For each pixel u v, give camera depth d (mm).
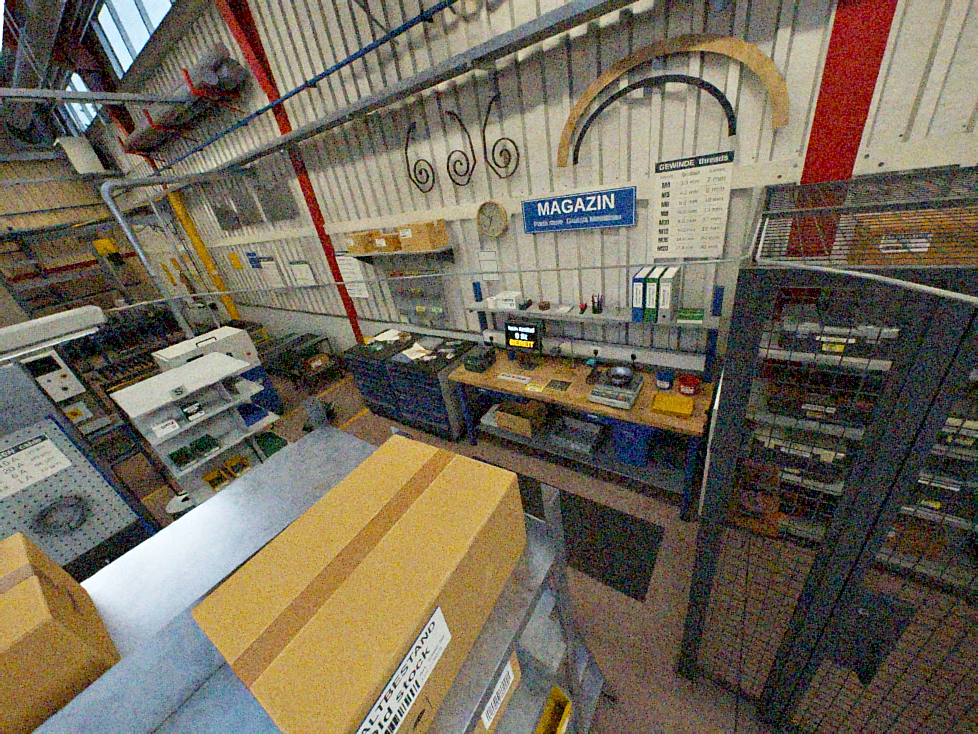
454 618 496
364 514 587
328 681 388
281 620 455
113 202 3884
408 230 3375
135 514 2171
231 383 2498
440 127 3017
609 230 2652
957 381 792
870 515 1018
